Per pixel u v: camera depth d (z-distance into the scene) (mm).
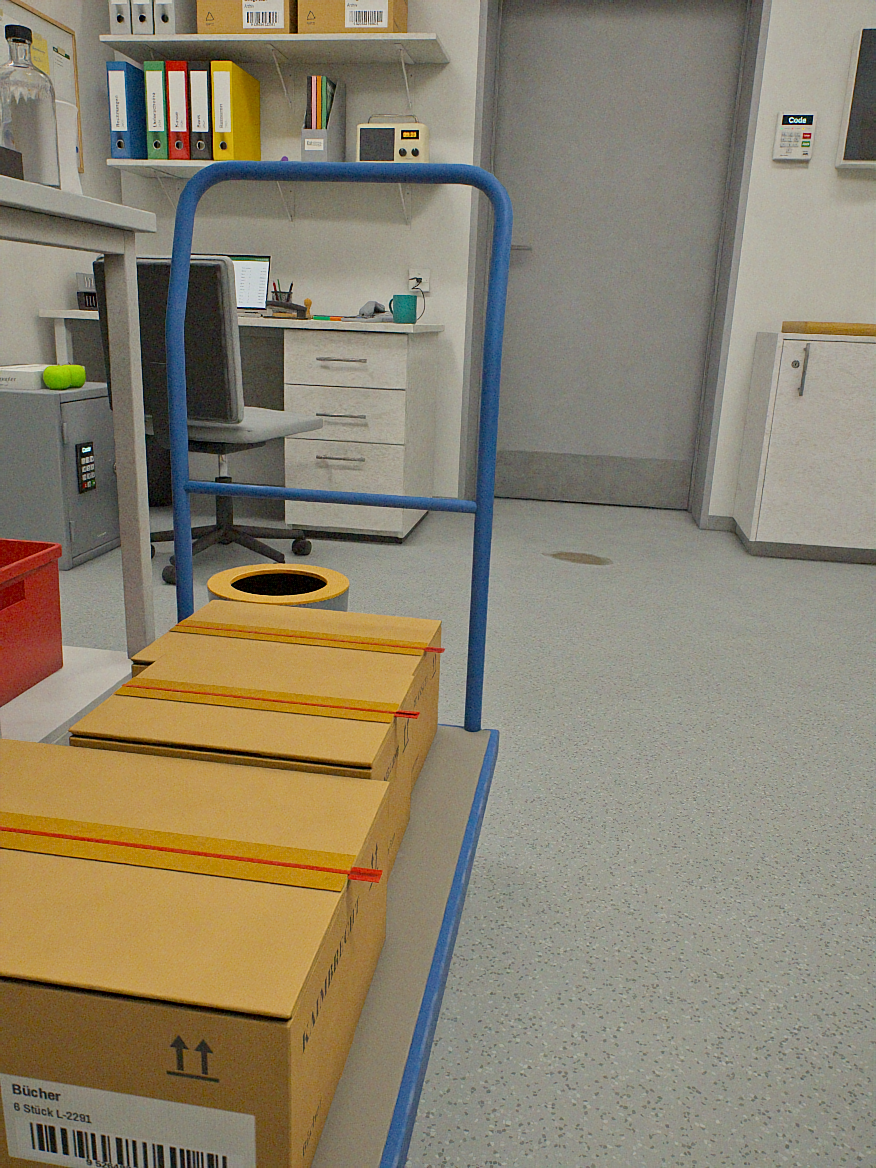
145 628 1494
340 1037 717
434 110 3398
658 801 1553
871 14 3096
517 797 1548
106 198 3557
